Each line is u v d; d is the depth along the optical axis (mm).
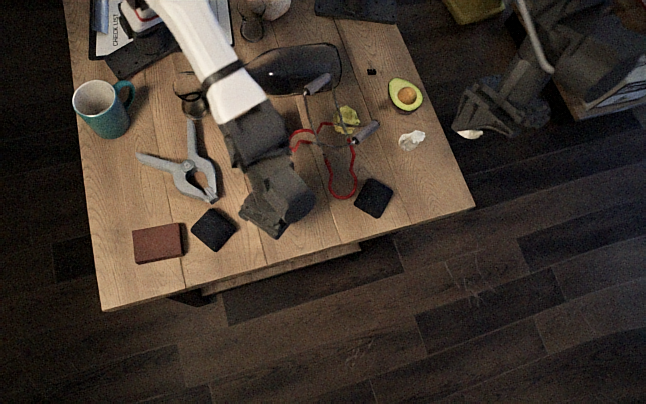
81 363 1344
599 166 1833
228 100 480
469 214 1680
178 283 703
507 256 1637
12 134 1585
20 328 1360
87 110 747
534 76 511
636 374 1535
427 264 1590
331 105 855
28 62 1698
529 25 465
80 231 1490
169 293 701
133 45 836
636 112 1956
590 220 1734
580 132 1885
